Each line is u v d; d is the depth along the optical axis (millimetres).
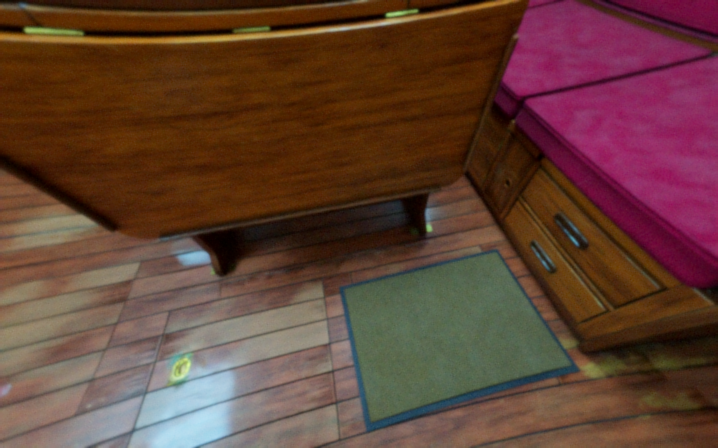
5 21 376
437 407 713
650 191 558
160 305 910
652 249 549
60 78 402
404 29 426
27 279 992
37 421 757
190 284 950
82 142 470
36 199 1213
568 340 805
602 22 1006
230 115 473
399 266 962
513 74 860
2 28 390
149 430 722
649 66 837
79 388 789
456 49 467
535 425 695
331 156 586
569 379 749
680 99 706
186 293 931
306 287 926
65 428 742
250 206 656
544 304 867
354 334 817
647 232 551
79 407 763
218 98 449
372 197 725
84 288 961
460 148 650
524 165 840
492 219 1073
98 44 379
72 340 863
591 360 776
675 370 767
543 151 741
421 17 422
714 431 703
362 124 540
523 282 912
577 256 722
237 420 719
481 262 948
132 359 819
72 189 535
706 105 681
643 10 993
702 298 518
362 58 444
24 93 411
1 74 394
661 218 528
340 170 624
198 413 733
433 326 824
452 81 510
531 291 893
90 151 484
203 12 387
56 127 448
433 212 1105
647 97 725
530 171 821
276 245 1034
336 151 579
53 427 746
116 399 766
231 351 815
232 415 725
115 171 519
